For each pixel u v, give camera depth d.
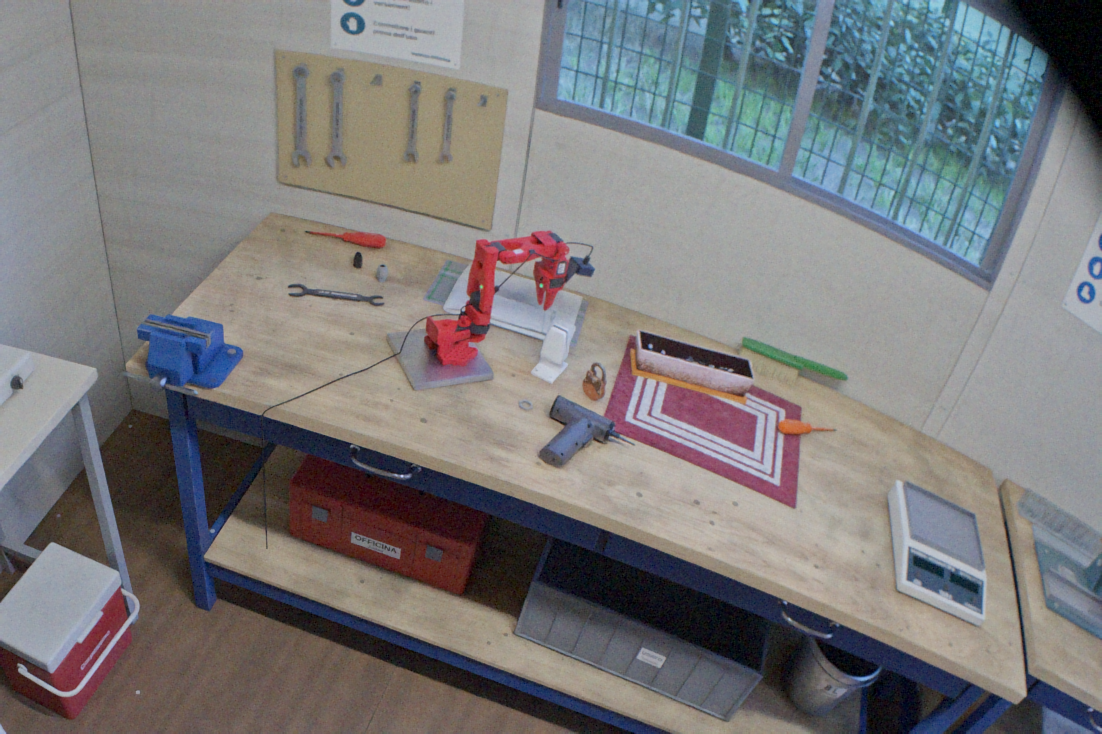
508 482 1.526
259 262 1.959
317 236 2.026
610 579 2.177
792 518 1.458
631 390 1.663
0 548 2.479
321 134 1.854
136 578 2.555
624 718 1.993
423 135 1.743
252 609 2.476
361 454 1.729
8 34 1.681
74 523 2.690
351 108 1.764
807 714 1.915
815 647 1.776
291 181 1.997
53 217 2.168
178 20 1.752
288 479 2.428
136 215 2.309
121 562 2.249
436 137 1.732
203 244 2.296
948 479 1.522
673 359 1.628
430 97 1.658
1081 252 1.029
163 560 2.590
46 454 2.596
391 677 2.331
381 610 2.159
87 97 2.037
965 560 1.299
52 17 1.780
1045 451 1.408
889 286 1.424
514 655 2.067
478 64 1.556
